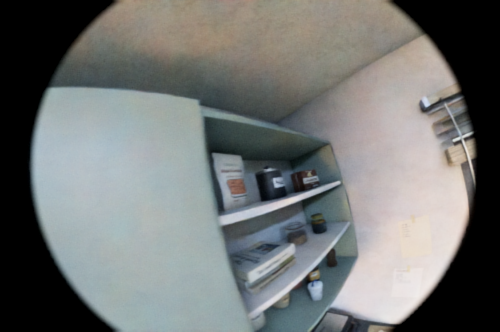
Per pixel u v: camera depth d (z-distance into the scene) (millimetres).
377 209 516
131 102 161
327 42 379
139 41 248
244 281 267
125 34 205
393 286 366
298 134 496
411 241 364
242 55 418
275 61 468
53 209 66
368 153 557
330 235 513
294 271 325
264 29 324
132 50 264
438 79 245
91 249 83
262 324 277
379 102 488
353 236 578
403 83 379
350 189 629
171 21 230
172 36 278
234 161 470
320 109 740
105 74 287
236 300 156
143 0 141
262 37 354
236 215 259
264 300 225
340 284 393
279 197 474
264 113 848
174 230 153
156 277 116
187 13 223
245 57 430
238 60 438
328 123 711
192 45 331
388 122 469
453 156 230
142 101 173
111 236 104
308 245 484
